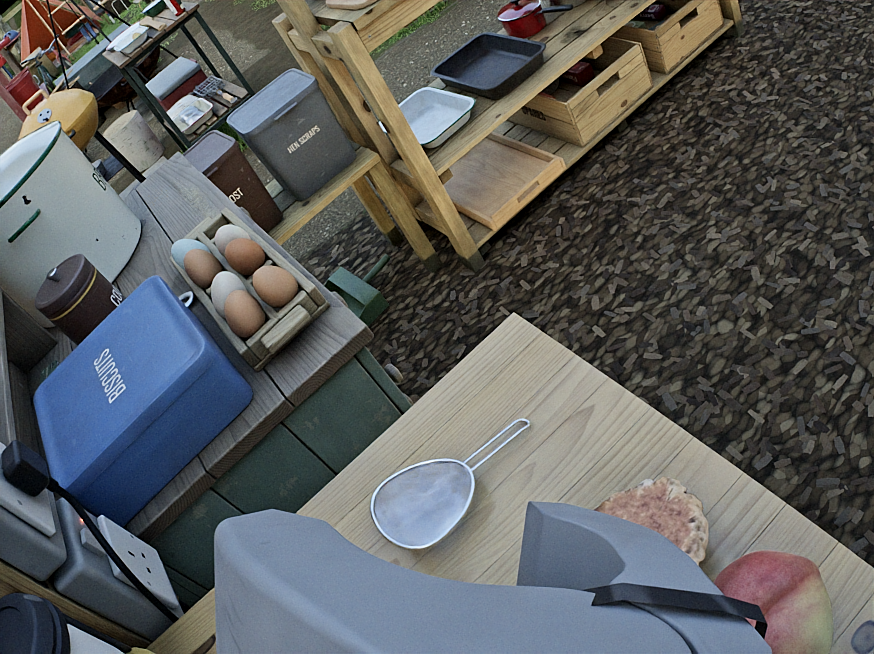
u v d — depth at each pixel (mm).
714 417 1482
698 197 1900
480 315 1995
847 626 373
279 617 119
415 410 646
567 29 2079
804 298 1550
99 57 5208
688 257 1788
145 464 708
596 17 2055
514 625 113
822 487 1271
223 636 152
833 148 1781
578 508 195
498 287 2030
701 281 1718
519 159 2229
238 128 1768
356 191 2217
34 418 964
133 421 679
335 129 1846
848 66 1952
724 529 453
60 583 543
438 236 2303
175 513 724
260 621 125
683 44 2176
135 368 741
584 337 1781
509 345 645
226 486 761
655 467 507
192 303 943
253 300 765
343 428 817
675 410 1538
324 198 1871
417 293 2173
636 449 523
